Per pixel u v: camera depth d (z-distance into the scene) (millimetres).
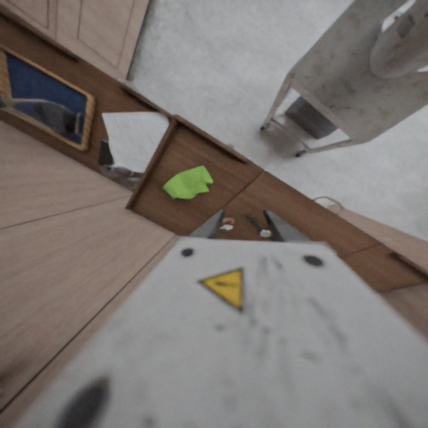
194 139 355
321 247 57
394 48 295
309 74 370
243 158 332
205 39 740
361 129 407
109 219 451
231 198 423
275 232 109
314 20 641
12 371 175
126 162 573
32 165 474
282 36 684
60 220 366
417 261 501
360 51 334
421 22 250
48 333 212
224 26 704
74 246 331
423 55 285
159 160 404
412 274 439
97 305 266
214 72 802
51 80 460
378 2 296
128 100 453
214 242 67
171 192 421
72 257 310
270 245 61
